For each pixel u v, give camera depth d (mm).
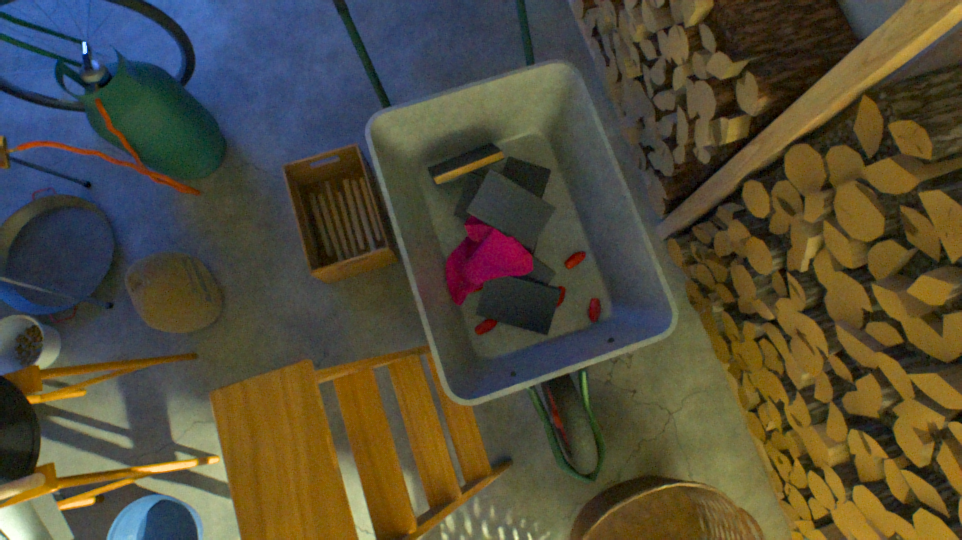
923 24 799
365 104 2149
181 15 2224
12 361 1886
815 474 1472
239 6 2238
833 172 1100
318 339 1942
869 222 1030
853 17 1326
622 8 1769
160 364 1914
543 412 1684
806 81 1209
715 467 1868
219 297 1916
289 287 1982
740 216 1496
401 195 1519
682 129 1601
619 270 1543
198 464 1733
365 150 2106
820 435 1390
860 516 1336
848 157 1049
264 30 2215
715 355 1953
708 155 1550
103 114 1540
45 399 1679
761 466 1871
